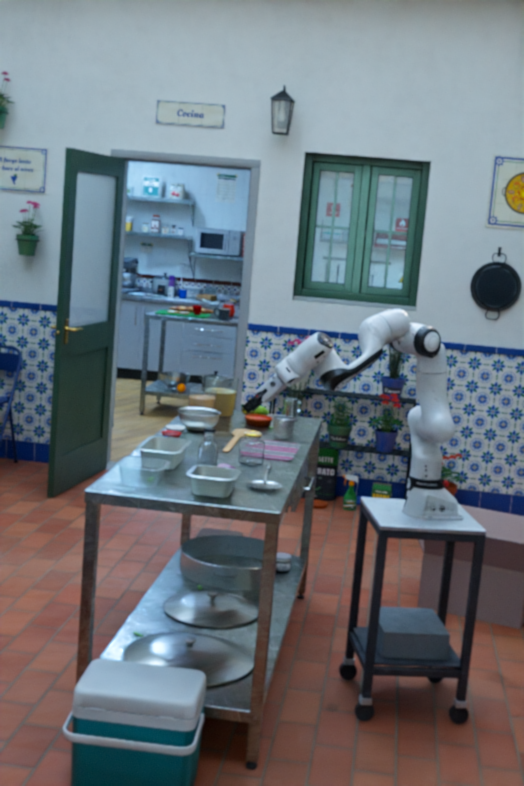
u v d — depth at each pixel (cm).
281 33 671.1
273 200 686.7
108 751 315.4
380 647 389.4
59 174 701.8
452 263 678.2
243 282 695.7
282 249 690.5
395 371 679.0
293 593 453.4
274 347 699.3
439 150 669.3
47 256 710.7
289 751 357.6
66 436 655.7
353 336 691.0
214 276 1157.9
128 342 1115.5
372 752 361.6
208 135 686.0
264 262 693.1
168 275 1164.1
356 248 690.4
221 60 678.2
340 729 376.5
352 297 695.2
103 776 316.9
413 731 379.5
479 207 671.2
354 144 675.3
